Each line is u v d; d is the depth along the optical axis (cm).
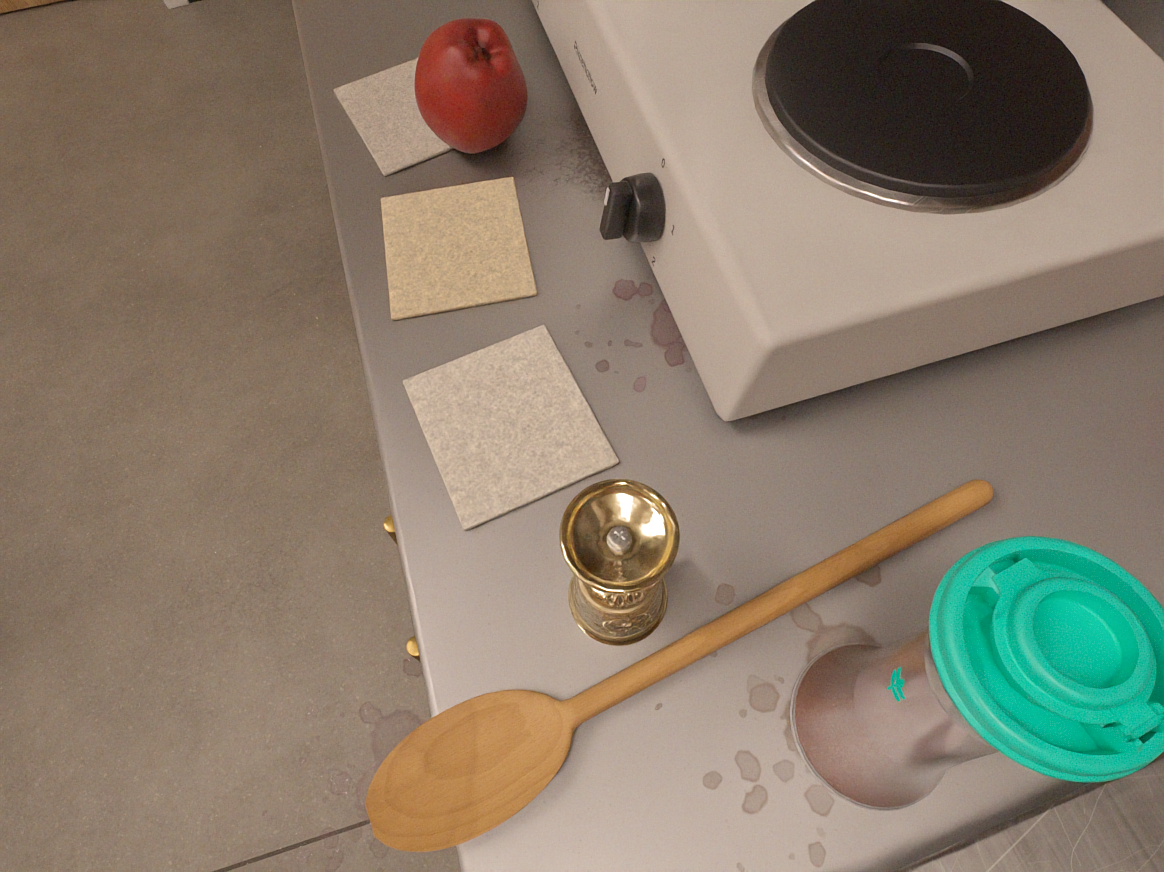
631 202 36.9
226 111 177.2
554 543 34.3
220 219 161.0
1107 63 37.3
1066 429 36.2
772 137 35.5
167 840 105.6
